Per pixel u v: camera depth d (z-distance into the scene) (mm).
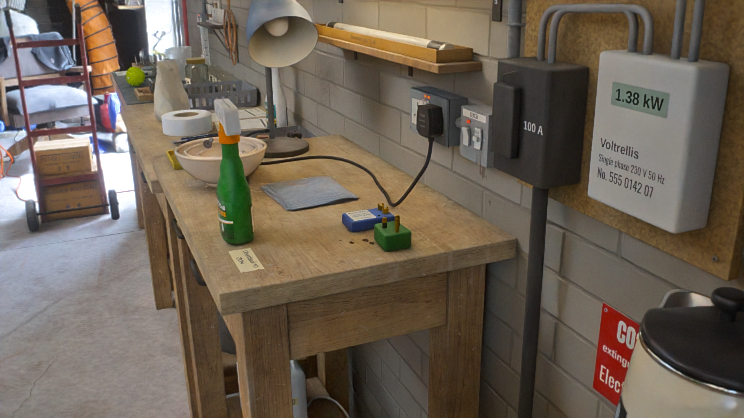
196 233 1163
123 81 3241
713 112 694
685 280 809
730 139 702
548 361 1096
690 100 680
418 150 1423
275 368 1059
